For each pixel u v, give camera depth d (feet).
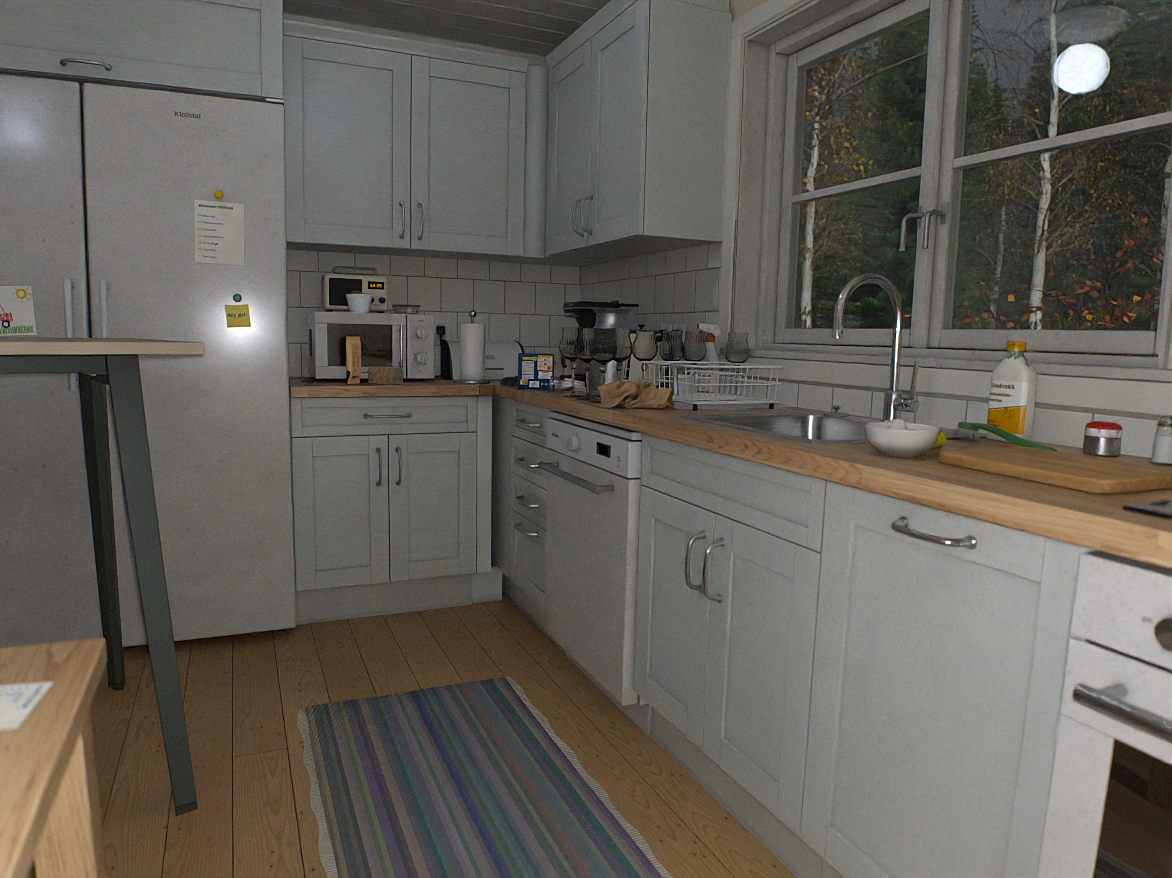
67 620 8.126
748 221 8.551
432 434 9.782
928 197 6.617
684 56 8.242
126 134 7.776
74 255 7.731
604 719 7.416
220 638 9.085
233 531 8.710
